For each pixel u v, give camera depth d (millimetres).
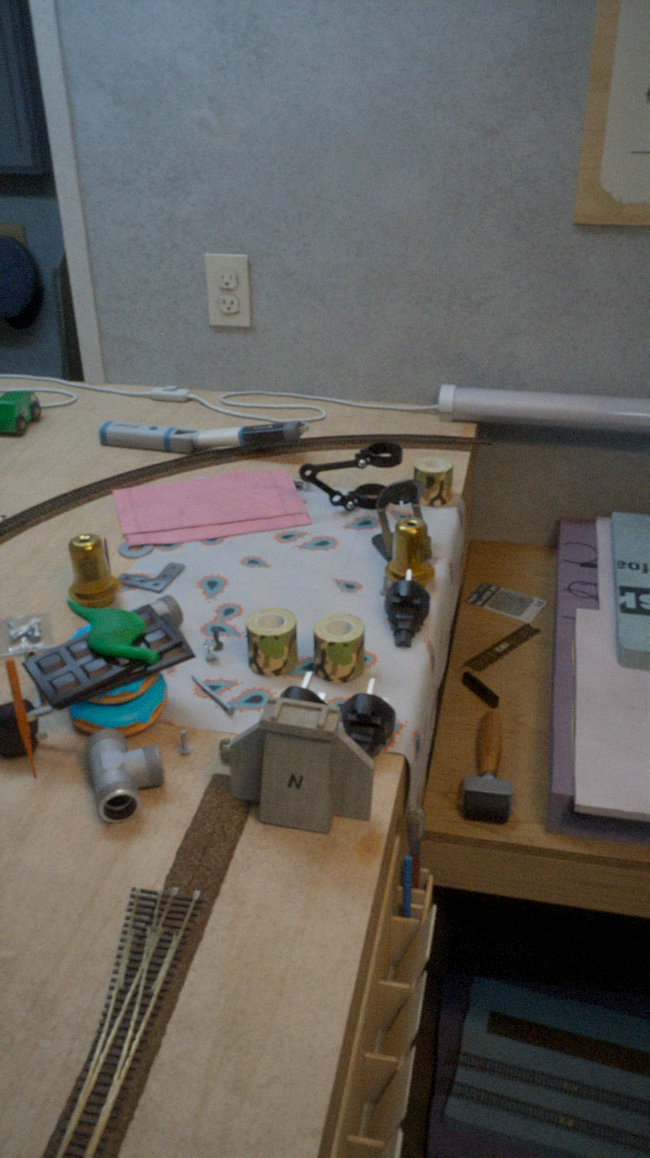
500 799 1153
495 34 1341
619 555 1475
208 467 1437
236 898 777
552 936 2003
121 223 1581
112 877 796
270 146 1474
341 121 1436
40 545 1252
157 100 1475
